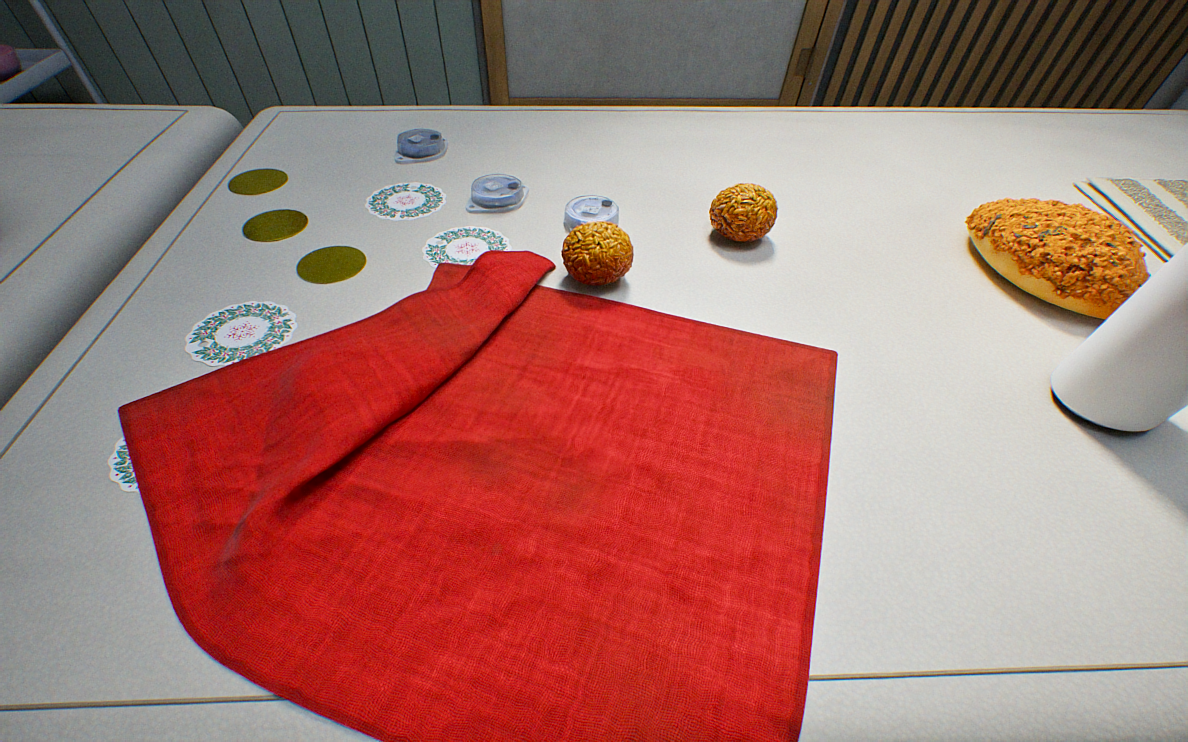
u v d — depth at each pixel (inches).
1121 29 62.14
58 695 9.46
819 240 19.15
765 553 11.26
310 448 12.28
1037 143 24.65
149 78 62.71
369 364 13.70
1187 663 10.10
